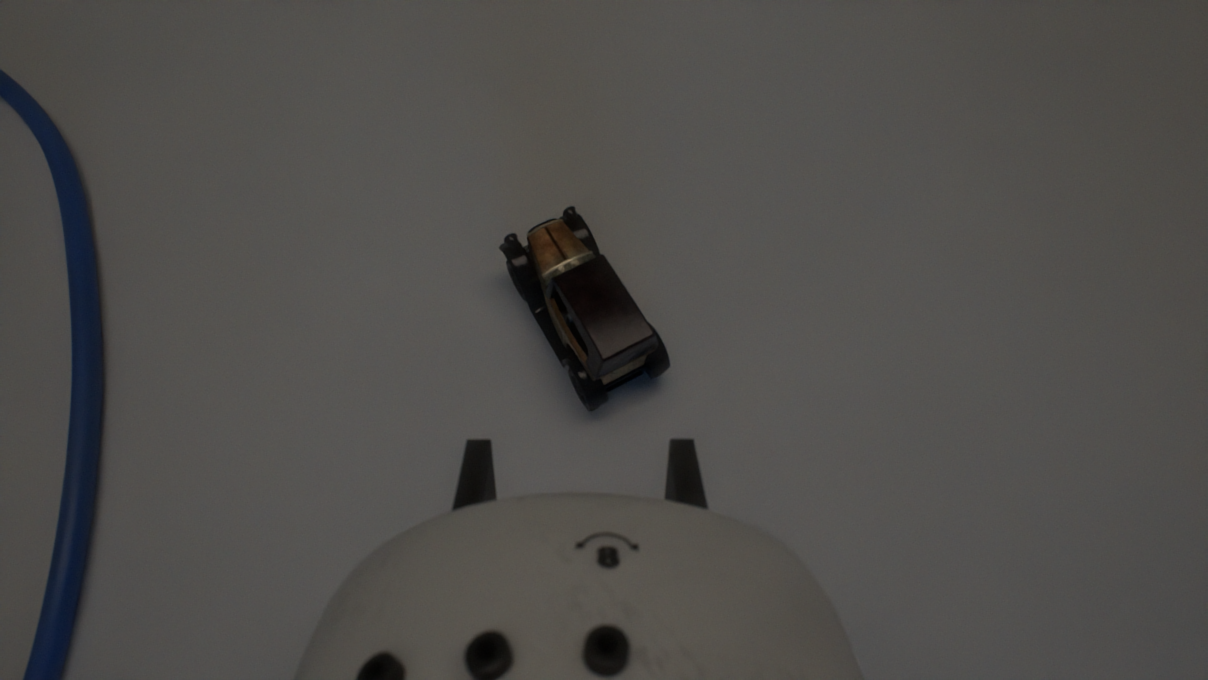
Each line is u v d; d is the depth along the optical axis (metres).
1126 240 0.201
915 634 0.158
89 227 0.198
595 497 0.090
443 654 0.071
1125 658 0.156
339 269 0.196
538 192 0.207
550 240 0.173
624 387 0.182
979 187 0.208
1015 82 0.225
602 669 0.066
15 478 0.171
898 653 0.156
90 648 0.156
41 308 0.191
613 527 0.084
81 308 0.184
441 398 0.180
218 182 0.208
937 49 0.231
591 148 0.214
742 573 0.082
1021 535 0.167
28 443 0.175
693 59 0.229
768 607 0.079
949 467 0.173
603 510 0.087
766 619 0.078
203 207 0.204
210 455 0.174
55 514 0.168
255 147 0.214
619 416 0.178
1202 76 0.226
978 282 0.195
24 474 0.172
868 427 0.178
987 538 0.166
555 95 0.223
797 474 0.172
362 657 0.075
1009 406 0.180
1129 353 0.186
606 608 0.074
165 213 0.203
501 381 0.182
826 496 0.170
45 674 0.149
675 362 0.185
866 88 0.224
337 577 0.162
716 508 0.169
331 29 0.234
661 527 0.085
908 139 0.216
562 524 0.084
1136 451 0.175
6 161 0.211
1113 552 0.165
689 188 0.208
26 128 0.216
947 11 0.238
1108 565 0.164
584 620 0.072
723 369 0.184
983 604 0.160
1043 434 0.177
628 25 0.235
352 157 0.212
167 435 0.176
